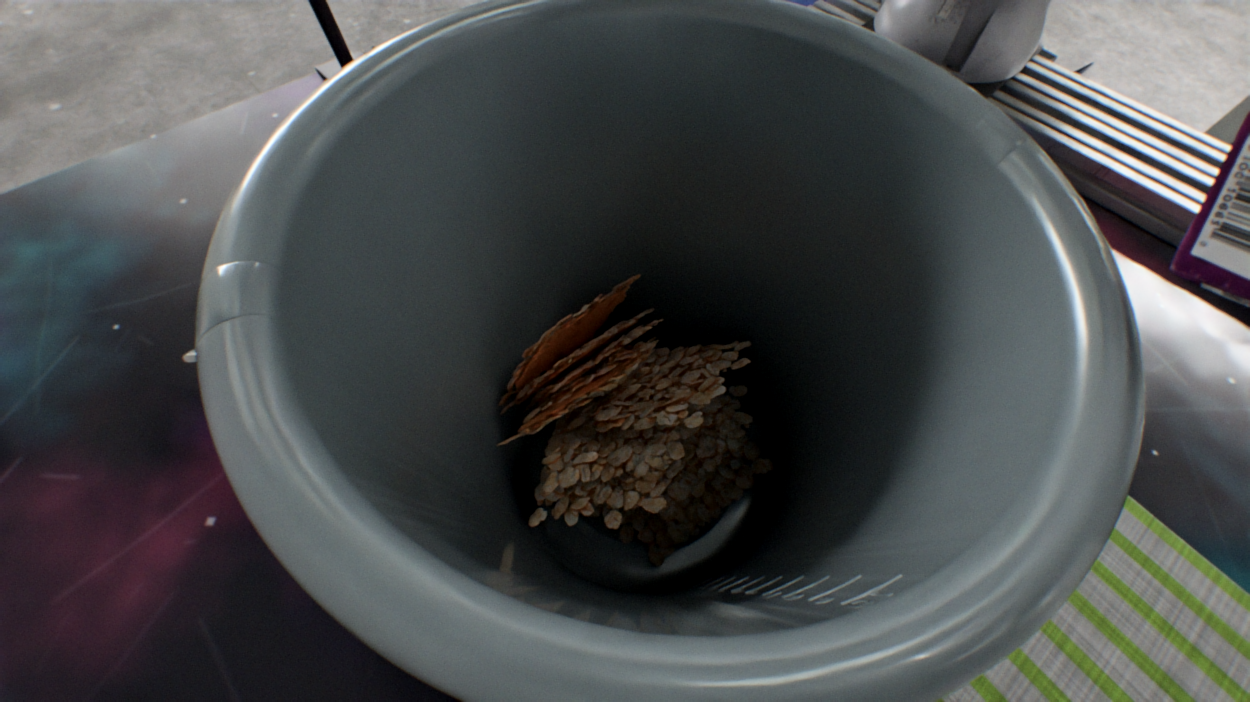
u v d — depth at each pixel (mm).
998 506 128
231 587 330
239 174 515
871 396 262
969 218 201
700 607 184
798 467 337
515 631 97
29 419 377
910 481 191
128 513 349
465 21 201
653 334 431
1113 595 361
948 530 137
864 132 232
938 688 98
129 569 332
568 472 291
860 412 270
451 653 94
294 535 102
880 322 258
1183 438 432
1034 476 127
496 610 100
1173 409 446
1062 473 122
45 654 306
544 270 325
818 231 281
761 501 376
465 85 213
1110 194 564
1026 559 109
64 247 456
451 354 267
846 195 256
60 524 343
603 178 293
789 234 297
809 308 313
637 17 226
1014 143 184
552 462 308
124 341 413
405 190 209
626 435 298
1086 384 137
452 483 218
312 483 109
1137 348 140
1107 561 373
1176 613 358
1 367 396
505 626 97
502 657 94
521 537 285
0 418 376
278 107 570
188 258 459
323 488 109
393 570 101
